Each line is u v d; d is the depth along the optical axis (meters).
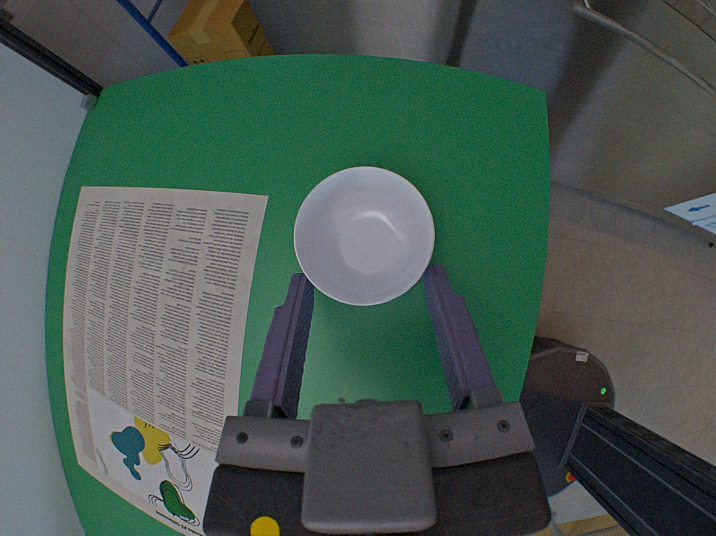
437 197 0.221
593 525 0.859
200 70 0.249
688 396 0.841
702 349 0.844
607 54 0.283
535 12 0.271
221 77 0.245
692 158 0.388
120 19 0.497
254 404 0.108
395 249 0.216
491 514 0.060
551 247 0.963
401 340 0.220
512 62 0.396
